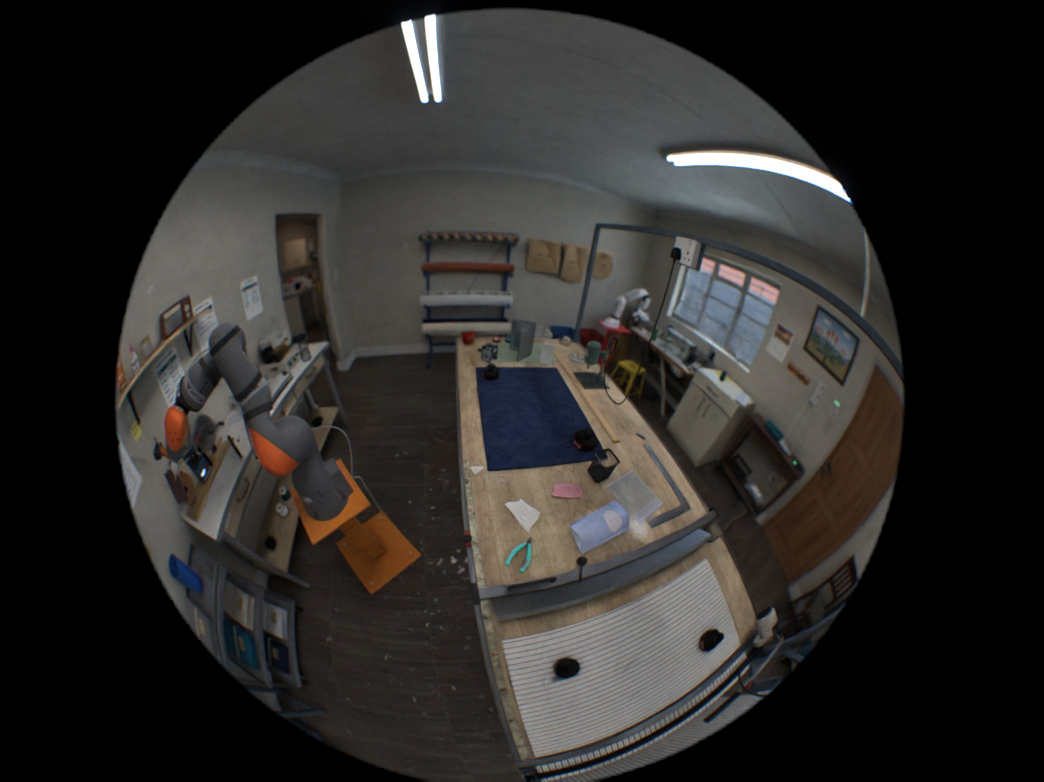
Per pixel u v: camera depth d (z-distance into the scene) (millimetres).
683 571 565
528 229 2613
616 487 874
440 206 2240
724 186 829
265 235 880
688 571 556
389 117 647
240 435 744
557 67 266
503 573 596
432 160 1704
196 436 451
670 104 290
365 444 1970
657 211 2480
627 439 1099
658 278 2923
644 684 252
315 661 454
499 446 994
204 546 327
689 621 399
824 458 755
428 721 356
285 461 545
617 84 296
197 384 298
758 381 1618
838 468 560
